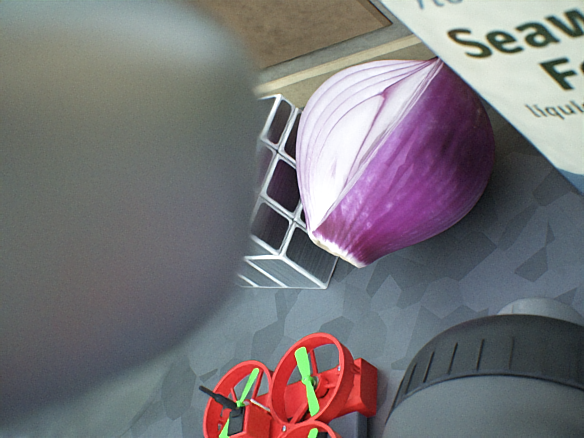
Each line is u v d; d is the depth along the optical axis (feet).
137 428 1.497
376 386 1.193
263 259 1.332
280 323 1.383
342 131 1.212
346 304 1.307
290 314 1.378
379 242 1.149
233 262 0.172
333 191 1.198
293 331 1.355
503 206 1.197
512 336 0.804
